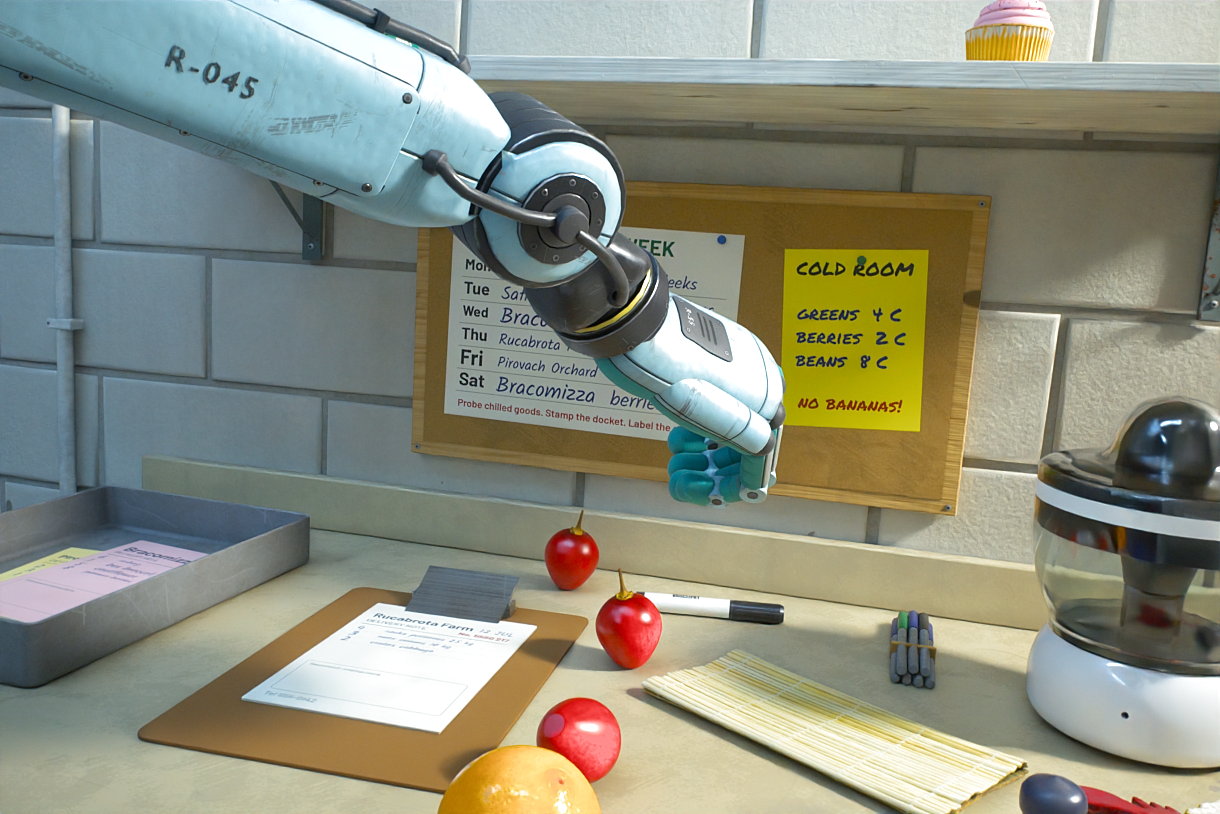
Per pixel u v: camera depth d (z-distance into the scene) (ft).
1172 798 2.240
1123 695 2.351
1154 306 3.074
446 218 1.487
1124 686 2.354
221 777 2.093
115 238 3.990
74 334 4.098
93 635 2.571
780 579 3.405
